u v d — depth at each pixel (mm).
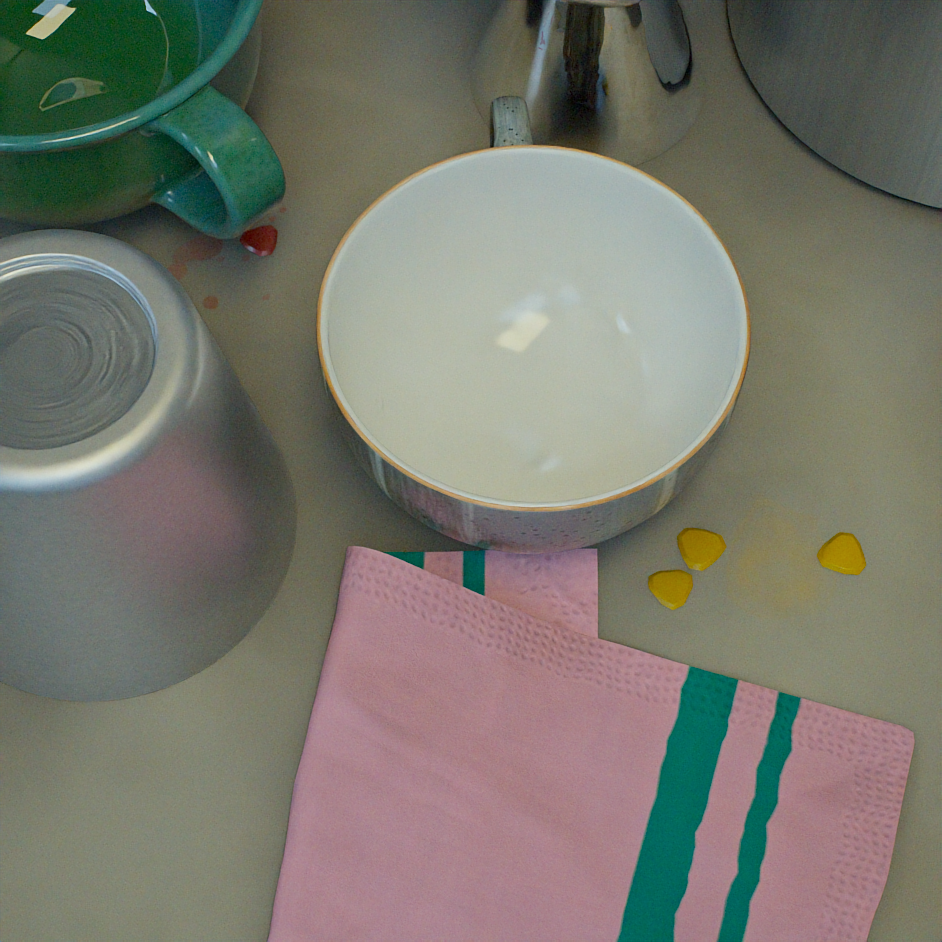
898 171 534
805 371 523
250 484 463
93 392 424
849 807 465
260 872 461
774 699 480
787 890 452
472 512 446
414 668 470
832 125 535
